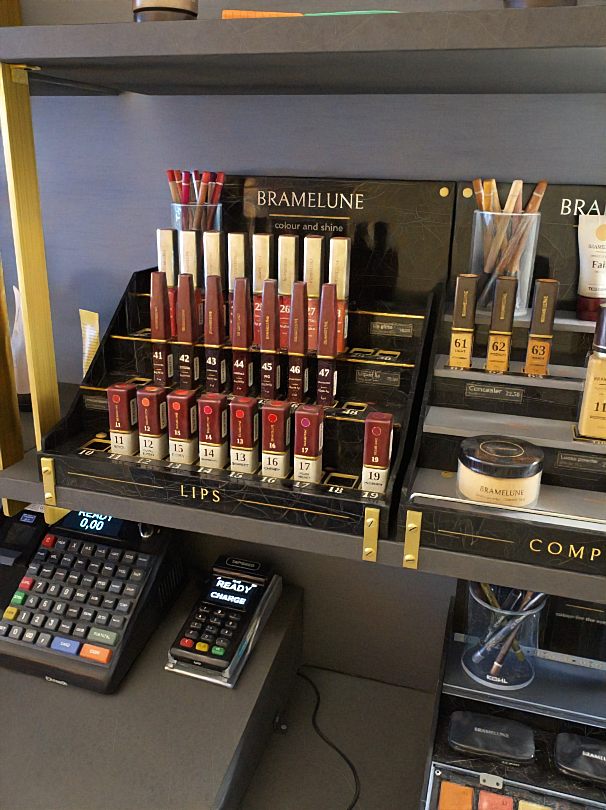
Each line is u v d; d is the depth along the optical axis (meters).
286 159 0.769
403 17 0.443
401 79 0.594
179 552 0.891
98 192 0.846
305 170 0.766
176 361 0.715
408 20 0.442
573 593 0.528
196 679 0.802
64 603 0.817
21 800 0.682
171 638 0.856
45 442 0.644
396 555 0.562
